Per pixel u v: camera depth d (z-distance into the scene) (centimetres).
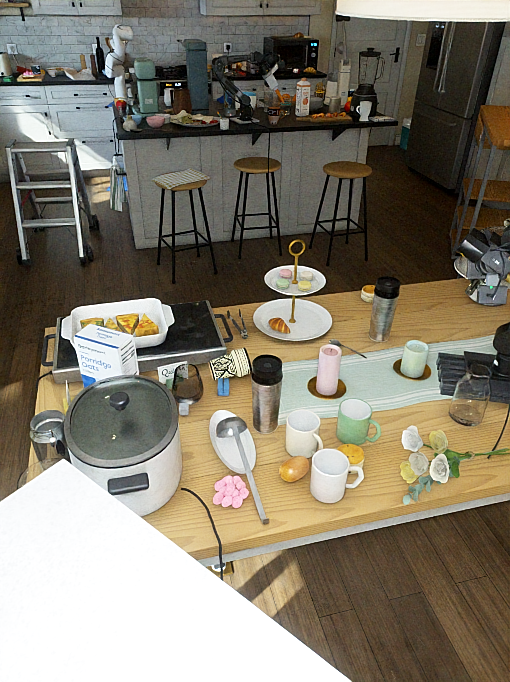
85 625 61.2
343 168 366.2
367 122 363.2
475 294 195.5
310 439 125.5
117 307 169.8
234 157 388.5
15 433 241.6
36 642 59.7
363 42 599.0
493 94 457.4
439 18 90.9
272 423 134.7
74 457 106.9
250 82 534.6
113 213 470.0
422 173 548.2
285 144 391.7
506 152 449.8
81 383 153.1
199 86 370.2
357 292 199.7
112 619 61.8
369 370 159.3
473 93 462.5
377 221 460.0
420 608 176.1
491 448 133.3
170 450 110.6
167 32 545.9
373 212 477.9
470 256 136.3
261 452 131.3
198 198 398.7
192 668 57.5
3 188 521.5
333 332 176.7
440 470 116.0
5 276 368.4
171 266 384.1
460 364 156.8
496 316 186.1
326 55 596.5
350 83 621.3
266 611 174.6
